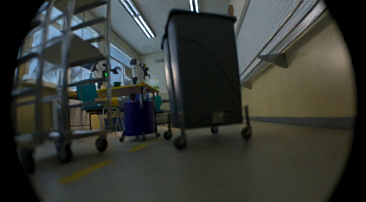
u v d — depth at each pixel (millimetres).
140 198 350
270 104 2135
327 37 917
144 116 1461
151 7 3767
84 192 384
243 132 986
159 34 5127
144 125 1451
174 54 985
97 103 1081
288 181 349
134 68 2402
